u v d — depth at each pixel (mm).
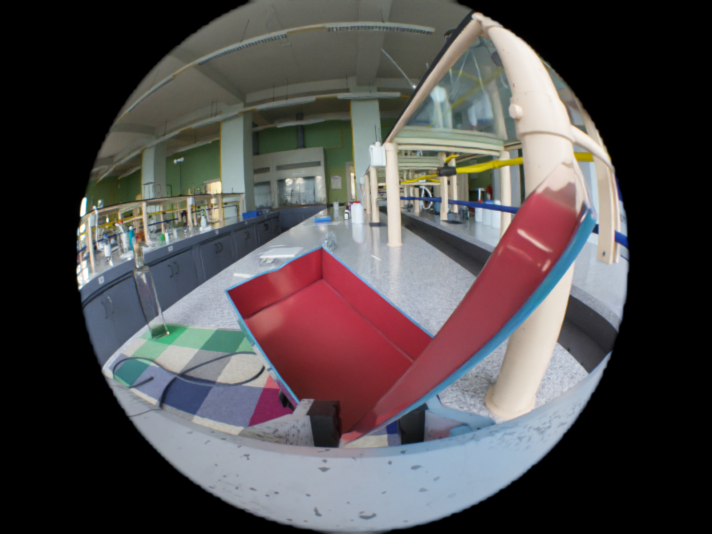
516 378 189
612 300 332
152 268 1532
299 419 70
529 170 161
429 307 493
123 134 3361
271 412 238
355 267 805
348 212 2400
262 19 1966
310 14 2114
